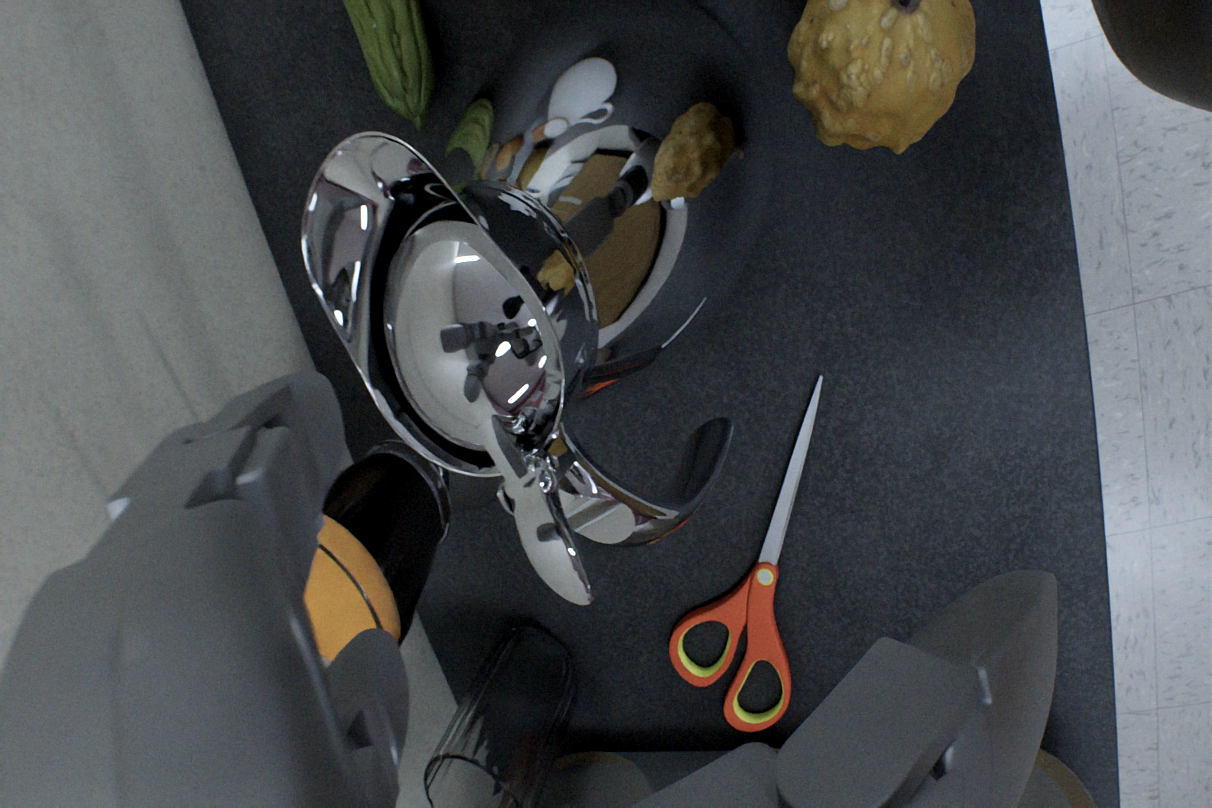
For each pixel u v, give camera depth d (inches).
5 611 12.50
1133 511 44.75
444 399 8.94
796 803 3.17
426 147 16.43
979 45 12.40
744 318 15.54
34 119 14.11
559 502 9.15
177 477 4.80
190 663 2.82
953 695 3.45
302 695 2.99
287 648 3.14
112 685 2.72
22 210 13.72
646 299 10.26
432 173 8.14
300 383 6.87
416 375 8.98
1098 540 14.69
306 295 18.93
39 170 14.11
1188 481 42.96
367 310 9.50
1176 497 43.53
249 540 3.62
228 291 18.08
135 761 2.47
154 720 2.60
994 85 12.54
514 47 12.07
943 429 14.99
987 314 13.94
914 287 14.22
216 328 17.63
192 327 17.03
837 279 14.65
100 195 15.29
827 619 17.42
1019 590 4.11
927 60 10.29
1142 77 18.47
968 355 14.32
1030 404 14.24
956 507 15.47
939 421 14.96
